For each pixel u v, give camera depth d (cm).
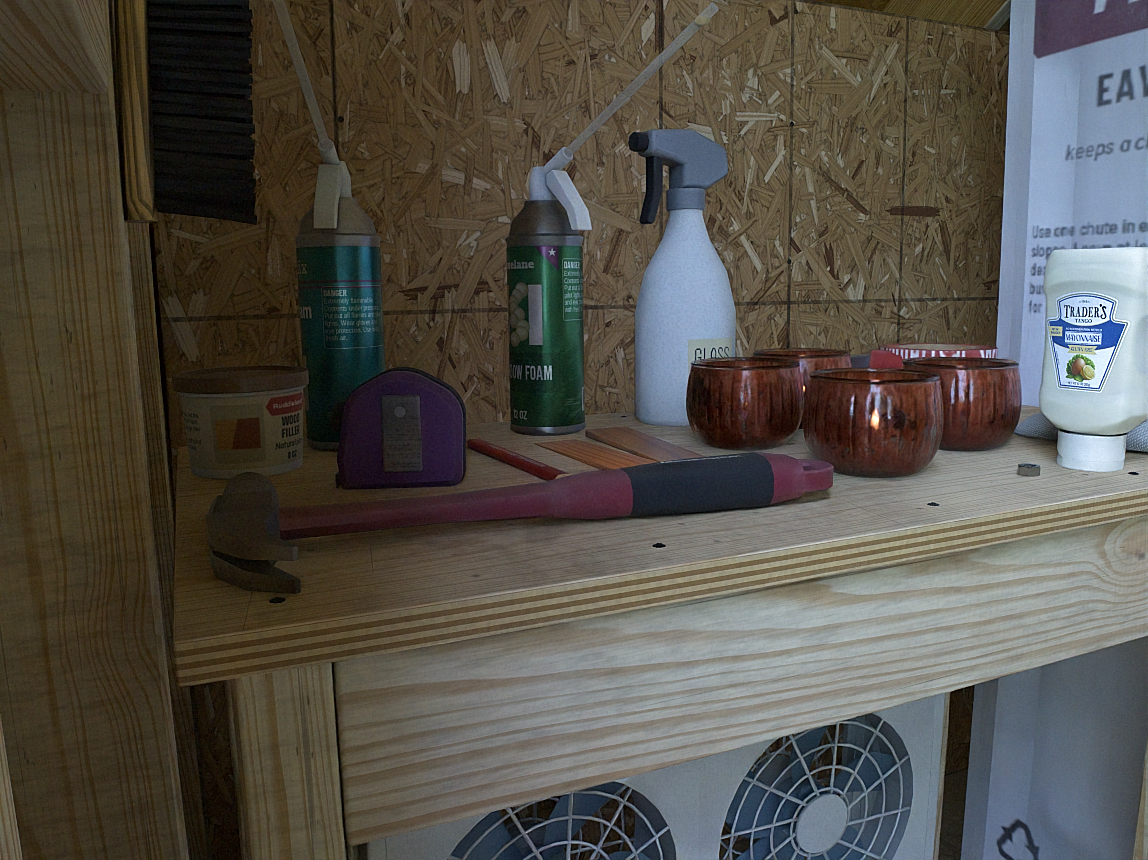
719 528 46.2
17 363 43.1
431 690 37.7
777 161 121.1
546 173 73.8
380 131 99.7
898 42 126.6
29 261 42.7
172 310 93.7
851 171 126.3
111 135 43.3
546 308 73.5
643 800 83.3
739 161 118.7
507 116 105.3
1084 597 54.3
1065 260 58.0
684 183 78.4
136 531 46.3
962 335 139.1
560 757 40.8
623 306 114.8
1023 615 52.2
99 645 46.3
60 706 45.9
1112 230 86.2
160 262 92.5
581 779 41.4
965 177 135.0
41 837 46.4
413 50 99.9
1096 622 55.1
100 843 47.7
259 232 96.1
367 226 68.7
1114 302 55.6
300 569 40.4
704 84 115.1
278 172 96.0
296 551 36.6
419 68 100.4
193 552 43.2
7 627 44.4
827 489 54.5
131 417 45.5
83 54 35.4
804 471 50.0
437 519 44.7
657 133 76.1
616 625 41.0
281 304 98.0
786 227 123.1
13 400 43.2
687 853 80.1
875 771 92.2
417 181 102.1
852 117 125.1
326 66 96.4
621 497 46.9
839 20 122.0
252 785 35.2
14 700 45.0
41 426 43.9
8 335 42.7
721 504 48.7
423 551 43.0
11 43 33.4
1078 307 57.6
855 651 47.1
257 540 37.1
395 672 37.0
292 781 35.8
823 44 121.5
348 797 36.9
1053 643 53.7
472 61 102.7
